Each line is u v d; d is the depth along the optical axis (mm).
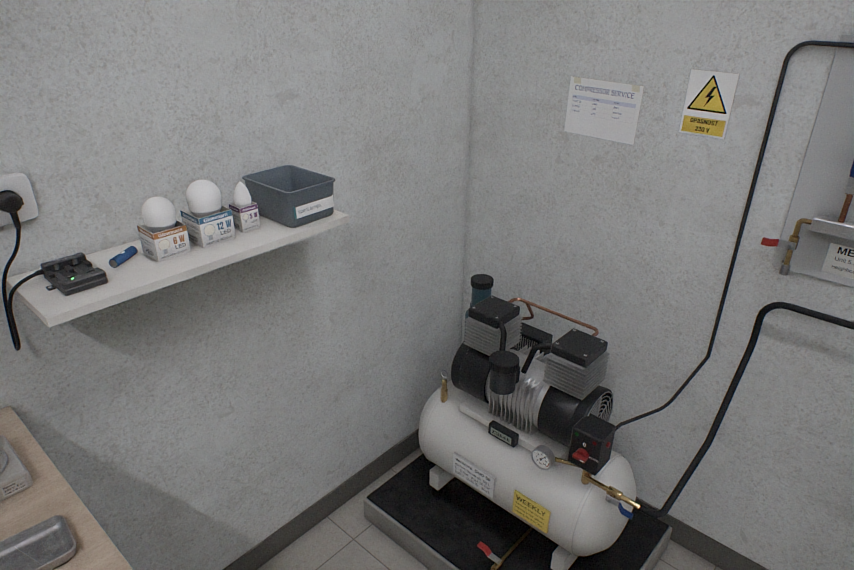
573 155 1724
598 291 1821
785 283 1453
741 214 1468
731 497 1749
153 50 1153
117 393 1320
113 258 1119
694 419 1745
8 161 1034
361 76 1548
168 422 1442
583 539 1557
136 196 1216
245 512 1733
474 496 1972
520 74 1752
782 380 1536
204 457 1558
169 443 1463
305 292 1638
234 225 1296
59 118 1071
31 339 1153
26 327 1140
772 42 1306
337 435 1935
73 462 1295
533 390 1600
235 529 1725
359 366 1908
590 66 1601
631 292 1745
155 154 1218
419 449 2309
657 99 1512
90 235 1173
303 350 1702
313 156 1514
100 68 1095
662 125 1525
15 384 1157
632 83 1541
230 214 1228
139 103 1164
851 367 1417
